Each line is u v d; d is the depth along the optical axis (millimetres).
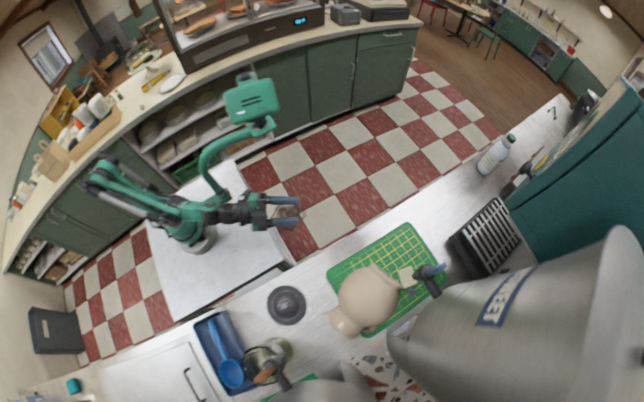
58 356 713
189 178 1586
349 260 603
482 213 604
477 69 2604
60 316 910
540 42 2784
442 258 605
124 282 1365
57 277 1120
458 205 674
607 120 118
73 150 710
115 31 2784
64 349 761
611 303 58
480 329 187
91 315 1190
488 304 204
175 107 1176
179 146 1321
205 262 653
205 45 885
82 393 314
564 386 57
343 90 1658
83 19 1785
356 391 300
